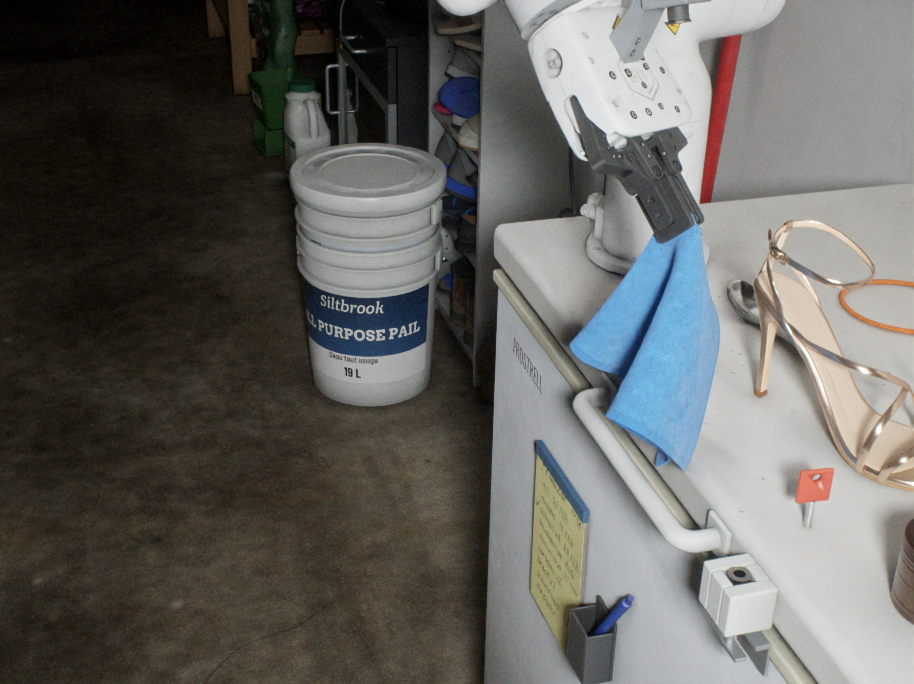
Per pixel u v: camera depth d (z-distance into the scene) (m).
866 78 1.740
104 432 2.591
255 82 3.964
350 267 2.528
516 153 2.543
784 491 0.934
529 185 2.585
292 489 2.424
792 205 1.430
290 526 2.321
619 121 0.860
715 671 0.968
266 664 2.002
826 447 0.988
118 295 3.145
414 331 2.646
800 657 0.830
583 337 0.966
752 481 0.945
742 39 2.054
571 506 1.230
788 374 1.088
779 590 0.847
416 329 2.648
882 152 1.725
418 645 2.046
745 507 0.915
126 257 3.344
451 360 2.882
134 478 2.448
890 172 1.713
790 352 1.123
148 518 2.335
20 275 3.237
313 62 4.985
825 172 1.866
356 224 2.482
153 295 3.148
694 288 0.897
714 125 2.035
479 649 2.041
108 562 2.220
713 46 2.152
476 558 2.247
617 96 0.869
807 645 0.818
